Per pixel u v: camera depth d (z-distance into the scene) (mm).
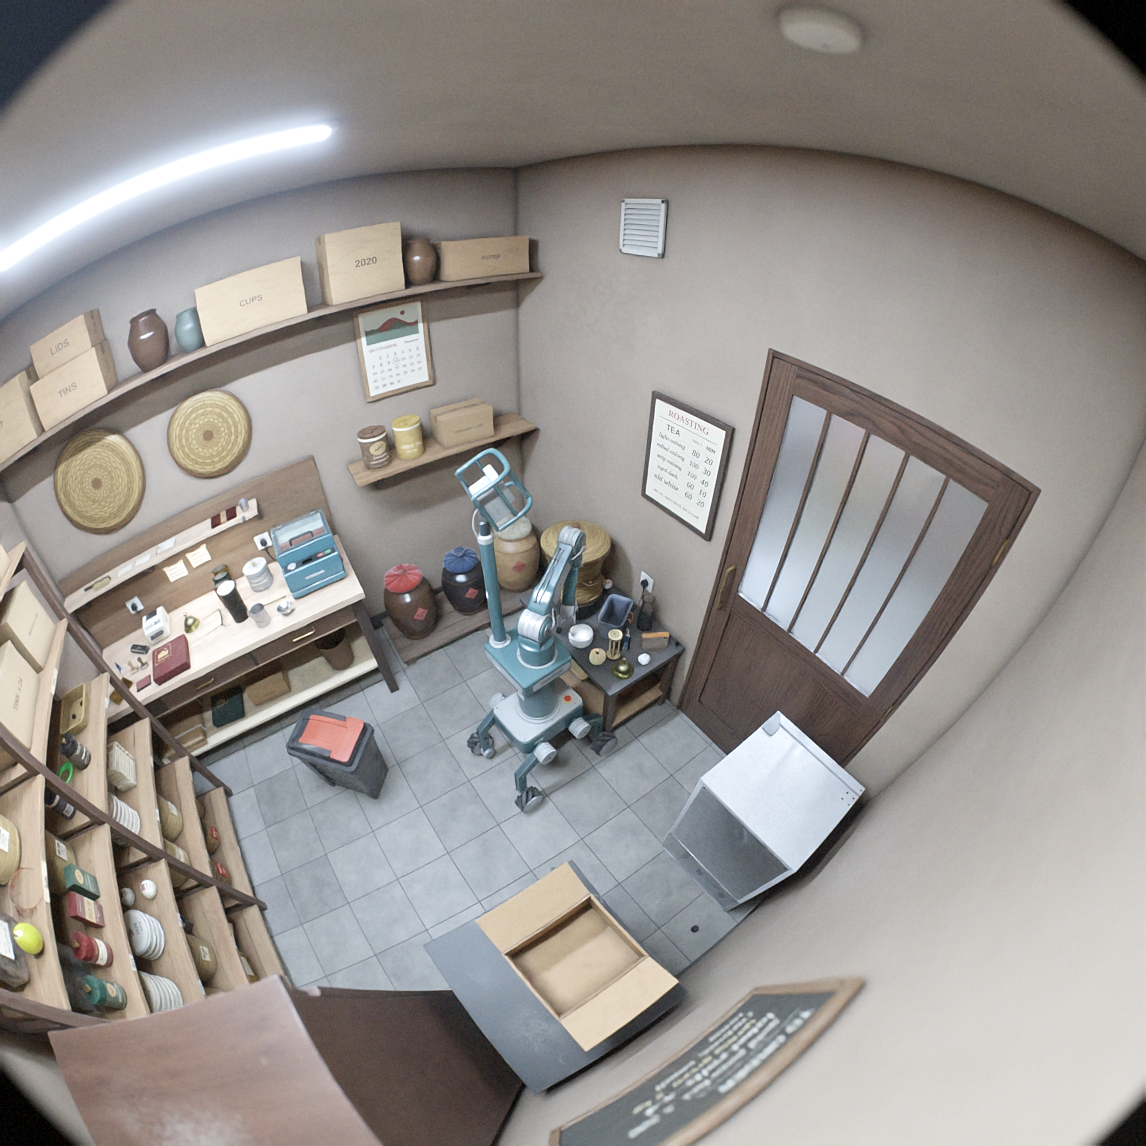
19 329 696
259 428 1891
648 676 2746
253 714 2278
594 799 2318
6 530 969
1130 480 543
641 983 908
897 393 1068
